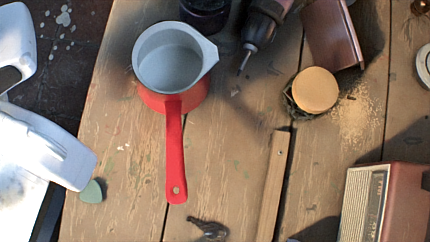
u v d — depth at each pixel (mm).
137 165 502
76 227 481
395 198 378
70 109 1380
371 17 567
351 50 481
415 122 543
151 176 501
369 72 550
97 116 509
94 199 483
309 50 548
